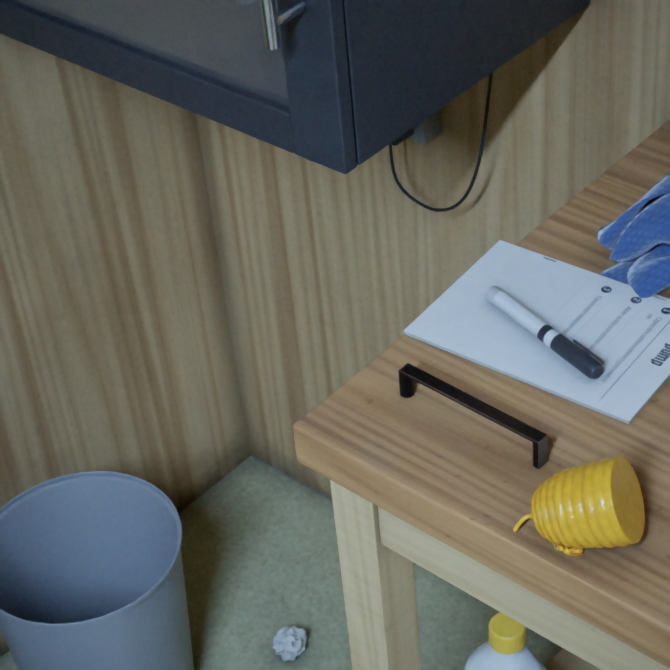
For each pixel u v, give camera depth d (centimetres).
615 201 141.3
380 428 120.1
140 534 206.8
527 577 110.4
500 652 145.9
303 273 209.5
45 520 204.4
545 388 121.8
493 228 179.0
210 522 234.6
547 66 160.3
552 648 210.6
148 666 193.7
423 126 173.0
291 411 230.5
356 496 123.2
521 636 145.0
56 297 199.8
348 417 121.4
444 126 175.5
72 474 202.7
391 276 196.8
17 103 182.9
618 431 117.6
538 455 114.2
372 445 118.7
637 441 116.6
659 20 147.6
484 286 132.4
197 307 222.2
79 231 198.5
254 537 231.4
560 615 113.7
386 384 124.1
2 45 178.0
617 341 125.3
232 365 233.6
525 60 161.9
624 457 115.4
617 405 119.4
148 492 200.6
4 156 184.4
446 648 212.1
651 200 134.1
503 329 127.7
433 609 217.7
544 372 123.1
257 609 220.4
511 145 169.9
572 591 107.6
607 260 134.4
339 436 119.8
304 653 213.5
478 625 214.8
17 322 196.1
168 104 202.3
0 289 191.8
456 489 114.2
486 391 122.4
